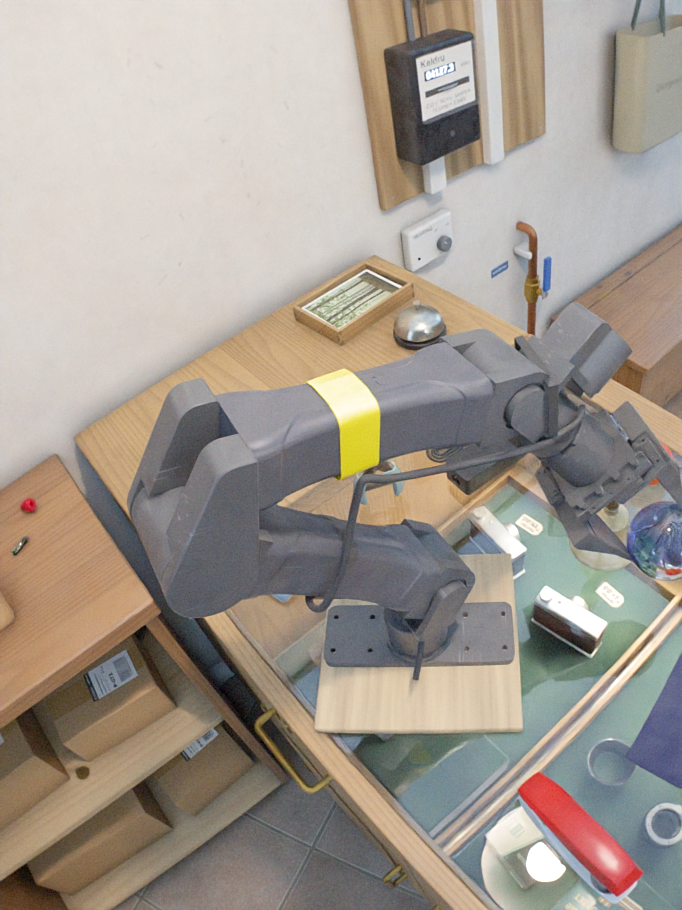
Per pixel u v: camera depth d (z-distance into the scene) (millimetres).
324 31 947
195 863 1397
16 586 875
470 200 1368
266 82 940
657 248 1946
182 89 866
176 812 1403
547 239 1619
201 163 952
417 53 979
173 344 1098
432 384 450
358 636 710
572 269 1766
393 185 1191
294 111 1000
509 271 1587
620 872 479
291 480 418
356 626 718
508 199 1443
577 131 1468
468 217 1393
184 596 407
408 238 1279
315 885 1336
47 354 955
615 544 614
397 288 1125
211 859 1400
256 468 372
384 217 1244
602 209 1709
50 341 948
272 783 1426
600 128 1518
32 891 1176
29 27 685
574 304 522
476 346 493
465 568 600
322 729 657
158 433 422
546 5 1188
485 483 845
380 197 1201
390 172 1170
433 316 1024
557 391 476
